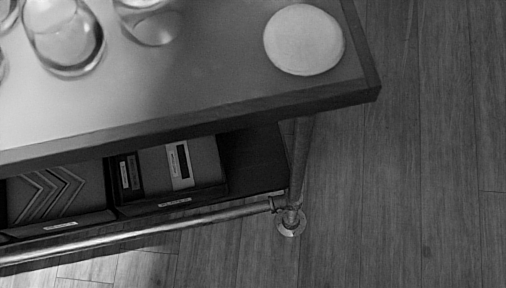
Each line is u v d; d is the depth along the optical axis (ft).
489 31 5.326
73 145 1.944
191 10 2.146
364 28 5.372
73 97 2.017
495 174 4.774
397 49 5.273
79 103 2.007
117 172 3.757
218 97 2.000
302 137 2.678
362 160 4.859
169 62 2.061
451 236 4.581
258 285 4.477
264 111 1.987
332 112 5.041
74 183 3.749
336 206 4.709
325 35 2.007
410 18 5.403
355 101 2.080
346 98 2.035
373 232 4.615
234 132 4.072
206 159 3.775
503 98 5.049
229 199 3.890
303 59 1.977
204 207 3.926
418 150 4.879
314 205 4.718
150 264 4.565
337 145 4.919
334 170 4.831
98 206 3.683
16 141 1.957
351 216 4.672
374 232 4.615
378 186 4.765
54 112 1.996
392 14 5.426
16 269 4.573
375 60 5.234
